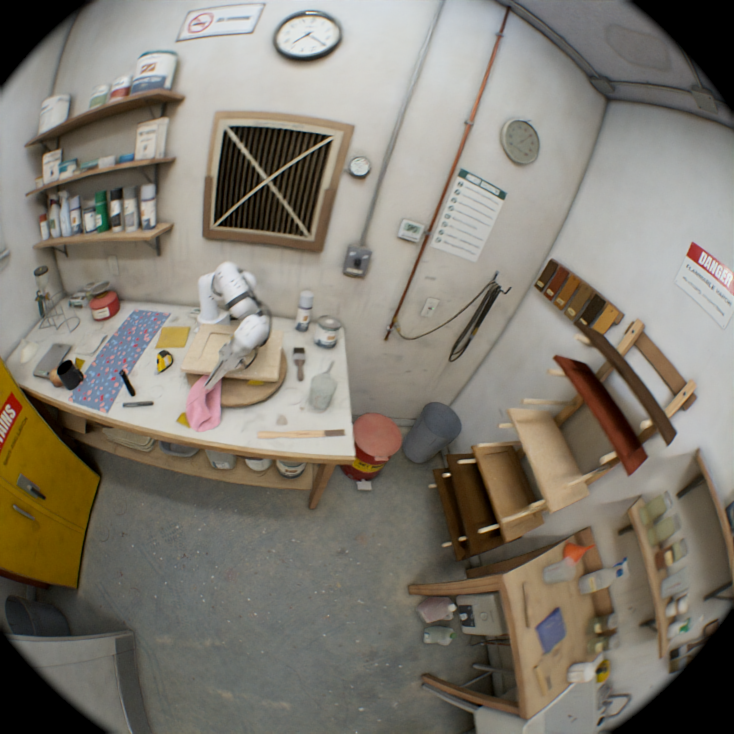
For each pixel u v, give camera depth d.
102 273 0.891
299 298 1.217
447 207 0.960
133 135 0.505
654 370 0.527
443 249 1.100
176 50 0.290
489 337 1.515
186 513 1.105
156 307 1.065
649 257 0.520
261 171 0.765
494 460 1.085
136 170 0.625
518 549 0.986
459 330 1.453
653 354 0.530
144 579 0.697
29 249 0.459
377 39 0.432
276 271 1.106
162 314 1.040
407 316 1.354
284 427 0.826
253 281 0.853
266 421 0.821
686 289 0.361
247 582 0.944
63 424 0.793
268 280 1.130
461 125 0.700
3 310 0.356
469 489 1.098
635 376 0.510
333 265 1.120
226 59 0.409
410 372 1.658
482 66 0.483
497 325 1.452
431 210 0.972
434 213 0.964
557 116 0.579
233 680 0.449
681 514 0.249
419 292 1.258
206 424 0.733
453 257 1.134
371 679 0.621
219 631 0.665
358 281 1.189
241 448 0.720
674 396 0.421
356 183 0.876
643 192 0.458
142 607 0.563
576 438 0.871
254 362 0.869
